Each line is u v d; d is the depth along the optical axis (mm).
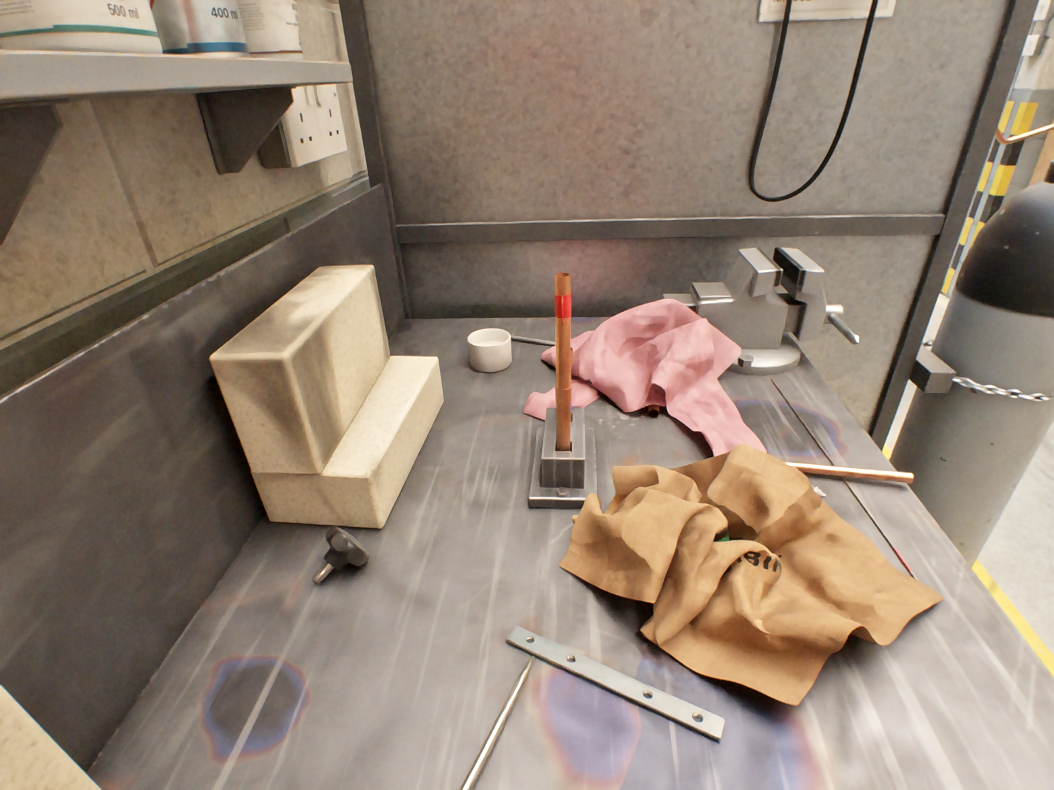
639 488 434
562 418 489
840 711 335
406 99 788
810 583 412
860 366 940
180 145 461
